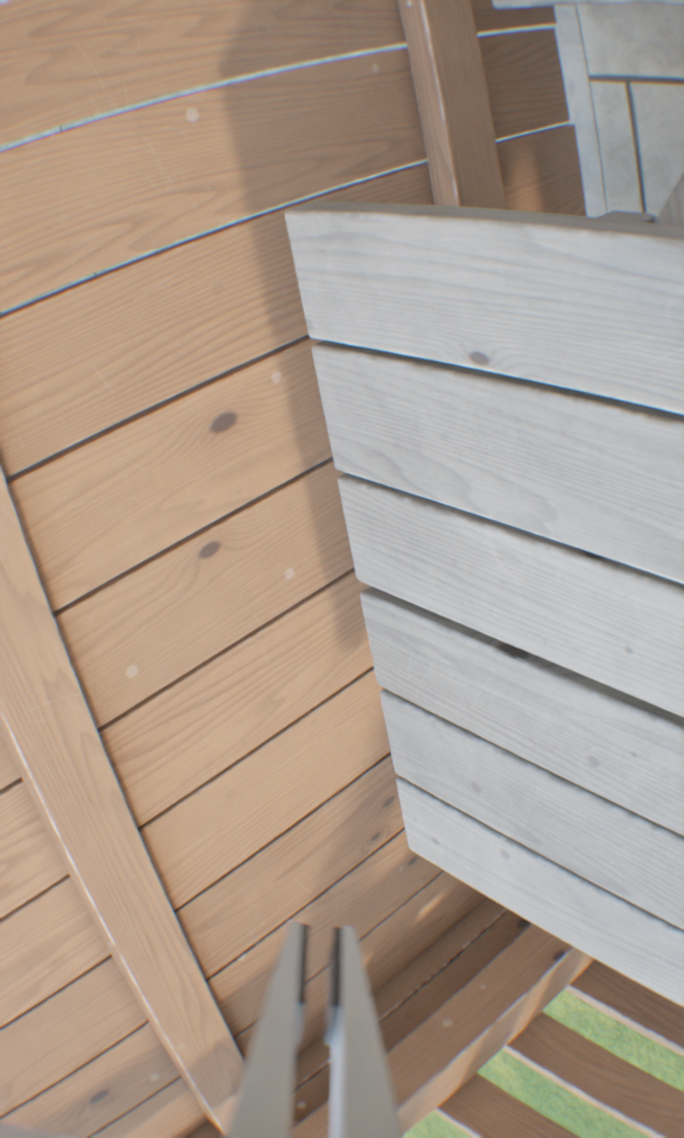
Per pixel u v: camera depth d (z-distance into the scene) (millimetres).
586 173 1425
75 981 1173
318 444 1192
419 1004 1571
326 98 1051
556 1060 1446
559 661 827
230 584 1164
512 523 794
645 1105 1328
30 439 948
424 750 1054
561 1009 2678
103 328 965
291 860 1370
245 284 1060
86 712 1030
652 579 713
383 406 844
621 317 621
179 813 1210
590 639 786
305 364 1145
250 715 1243
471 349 737
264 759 1280
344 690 1343
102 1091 1255
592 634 782
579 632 792
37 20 805
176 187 968
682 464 640
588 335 649
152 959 1190
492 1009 1430
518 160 1279
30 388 932
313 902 1430
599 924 959
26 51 811
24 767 1001
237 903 1324
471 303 714
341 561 1271
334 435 915
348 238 776
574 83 1350
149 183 947
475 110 1146
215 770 1230
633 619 740
